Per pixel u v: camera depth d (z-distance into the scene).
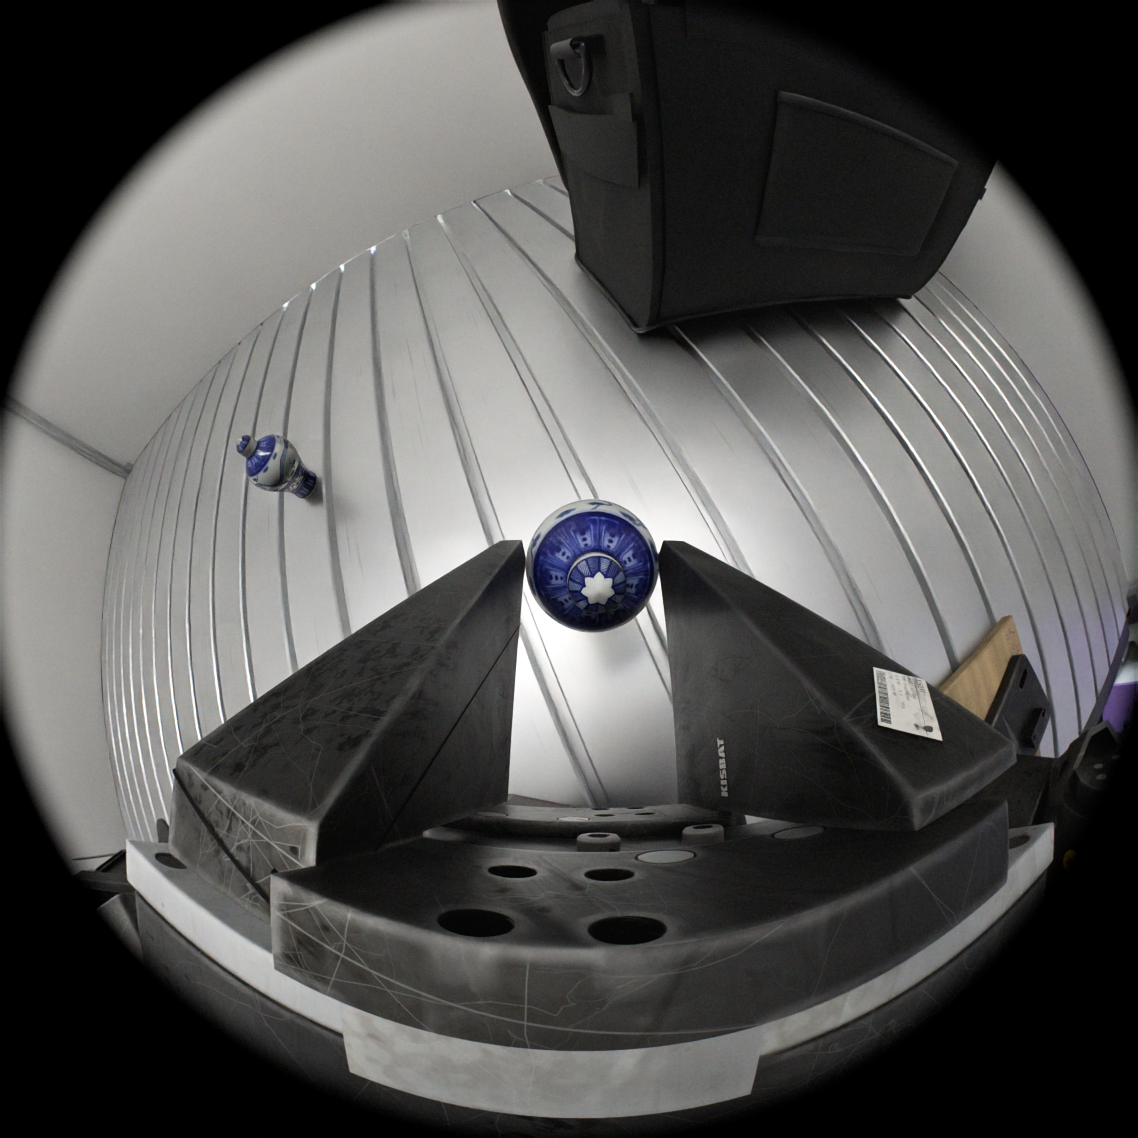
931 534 0.165
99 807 0.155
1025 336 0.157
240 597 0.233
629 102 0.070
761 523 0.187
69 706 0.179
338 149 0.219
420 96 0.192
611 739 0.169
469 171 0.337
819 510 0.183
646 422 0.229
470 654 0.055
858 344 0.212
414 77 0.160
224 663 0.219
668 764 0.161
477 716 0.057
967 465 0.170
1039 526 0.141
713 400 0.213
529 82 0.104
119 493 0.389
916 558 0.165
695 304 0.201
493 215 0.351
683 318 0.214
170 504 0.307
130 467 0.404
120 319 0.197
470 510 0.216
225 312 0.339
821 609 0.168
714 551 0.187
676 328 0.237
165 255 0.185
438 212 0.386
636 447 0.211
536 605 0.194
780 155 0.089
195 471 0.308
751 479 0.195
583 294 0.262
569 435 0.220
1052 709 0.102
